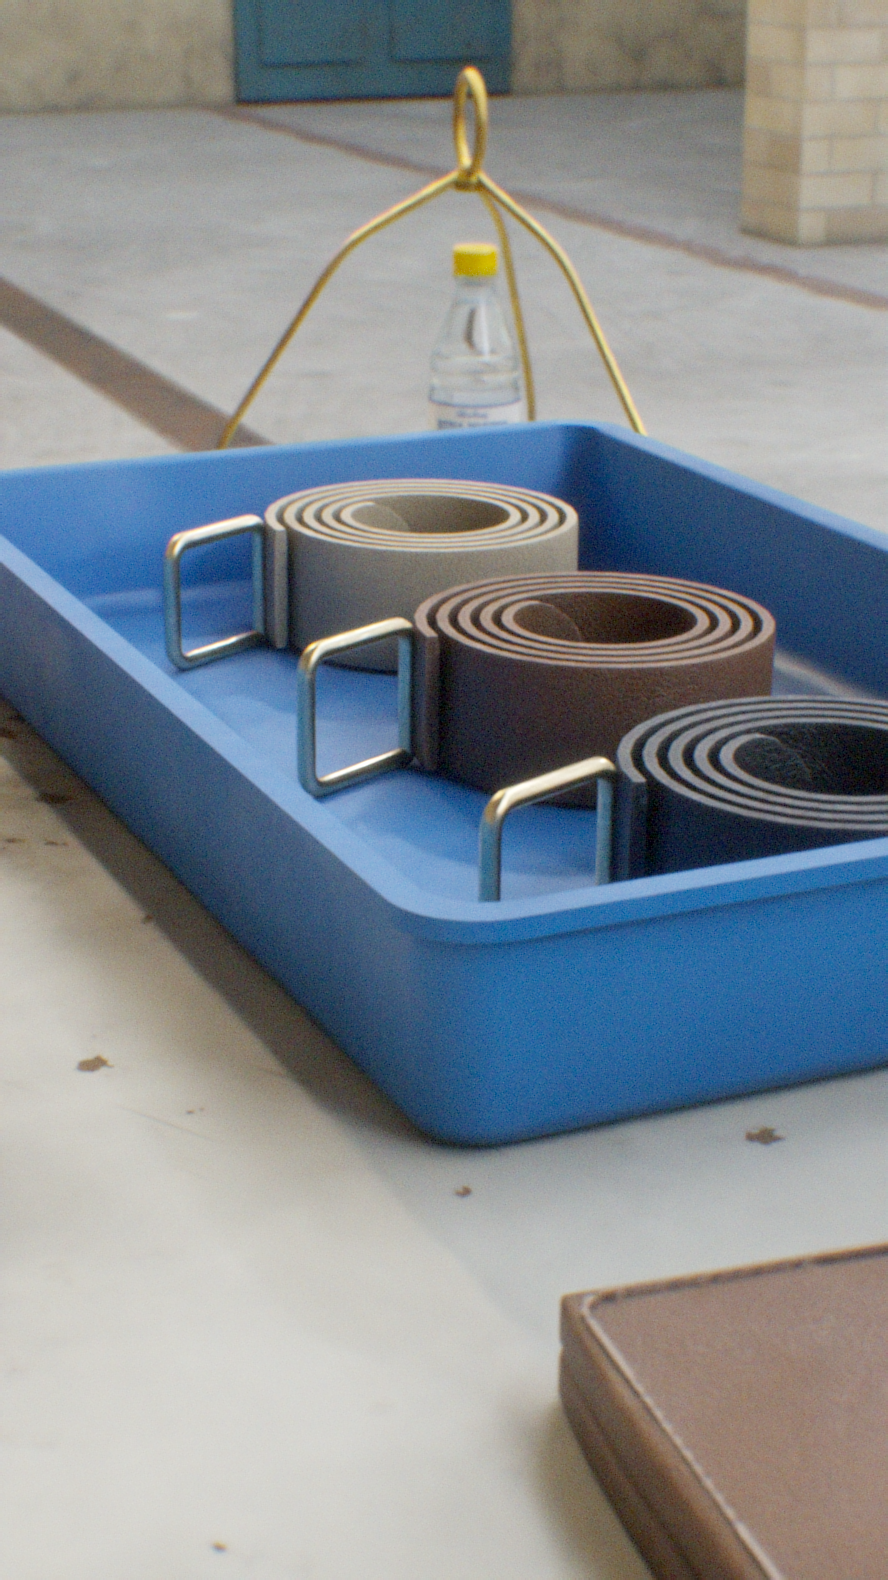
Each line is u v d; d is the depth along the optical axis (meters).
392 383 4.888
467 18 10.133
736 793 0.508
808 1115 0.462
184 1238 0.421
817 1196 0.435
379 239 6.644
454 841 0.577
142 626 0.734
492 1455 0.365
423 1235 0.422
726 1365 0.353
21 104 9.661
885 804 0.503
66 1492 0.357
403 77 10.124
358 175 7.906
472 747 0.604
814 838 0.490
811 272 6.145
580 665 0.585
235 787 0.512
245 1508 0.353
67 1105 0.466
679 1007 0.452
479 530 0.735
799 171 6.466
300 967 0.492
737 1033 0.459
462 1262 0.414
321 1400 0.378
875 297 5.810
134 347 5.232
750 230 6.728
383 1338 0.393
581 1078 0.448
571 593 0.643
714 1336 0.360
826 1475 0.330
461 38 10.149
